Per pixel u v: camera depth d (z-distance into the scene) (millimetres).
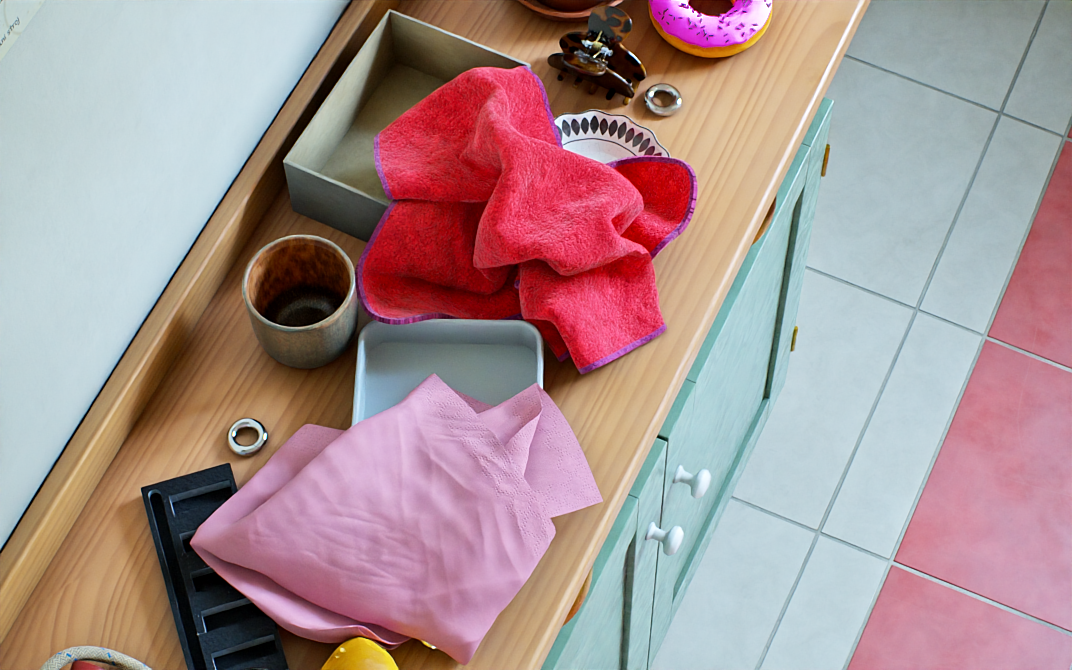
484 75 1702
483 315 1697
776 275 2175
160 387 1673
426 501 1575
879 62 2850
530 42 1838
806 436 2574
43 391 1526
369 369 1675
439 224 1666
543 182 1646
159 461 1641
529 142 1638
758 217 1752
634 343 1682
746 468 2553
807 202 2137
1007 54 2858
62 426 1579
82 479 1598
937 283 2679
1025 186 2751
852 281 2681
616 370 1679
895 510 2524
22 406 1502
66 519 1596
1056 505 2525
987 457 2558
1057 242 2709
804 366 2621
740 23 1805
